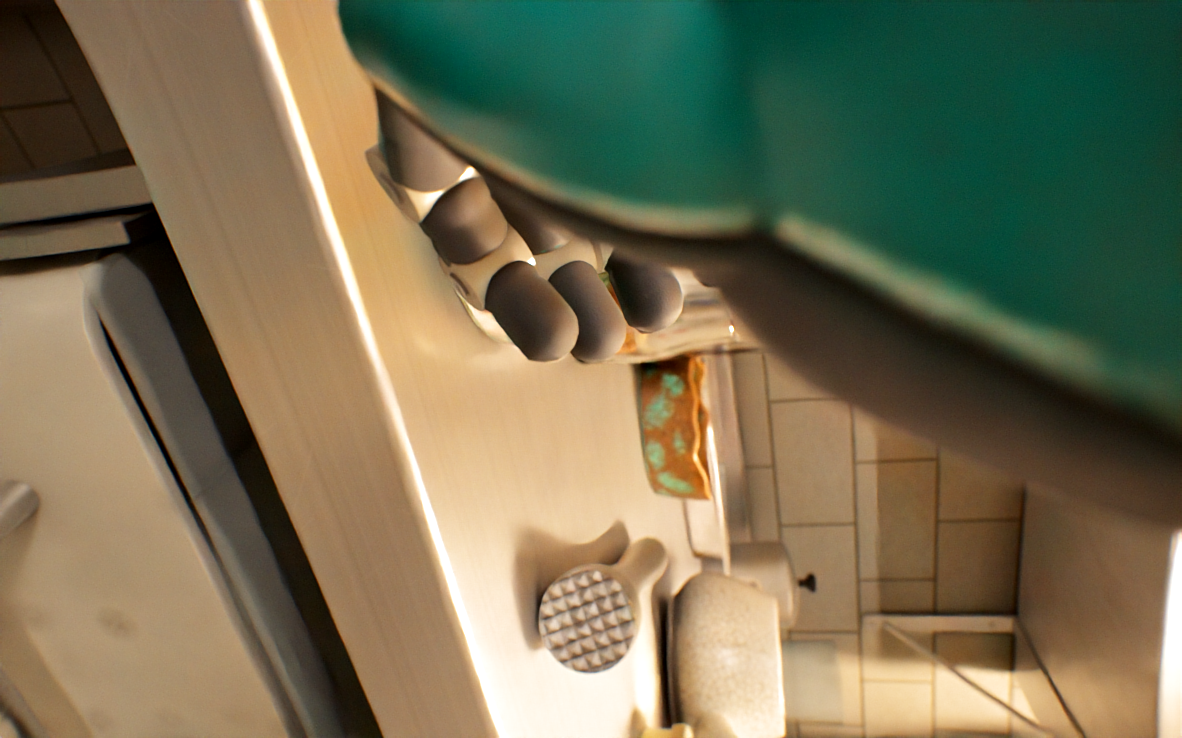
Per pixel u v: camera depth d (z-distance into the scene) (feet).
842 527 3.285
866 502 3.205
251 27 0.446
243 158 0.483
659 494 1.855
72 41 2.891
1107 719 2.615
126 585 0.912
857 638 3.555
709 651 1.666
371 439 0.571
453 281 0.279
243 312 0.538
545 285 0.276
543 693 0.851
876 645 3.554
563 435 1.042
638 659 1.447
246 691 0.964
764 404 3.076
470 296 0.281
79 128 3.051
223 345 0.555
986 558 3.227
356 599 0.655
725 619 1.709
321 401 0.563
